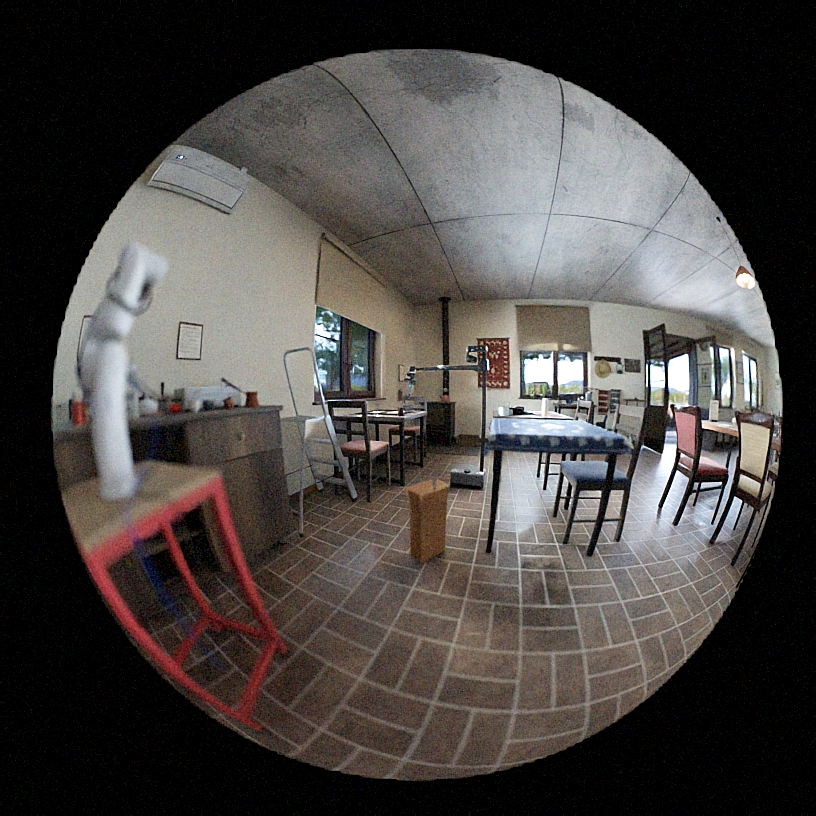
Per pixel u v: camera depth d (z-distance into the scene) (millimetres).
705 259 922
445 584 988
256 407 1022
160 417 555
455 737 224
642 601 548
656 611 442
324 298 2083
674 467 1190
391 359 3688
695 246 884
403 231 2114
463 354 4364
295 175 1105
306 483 1999
